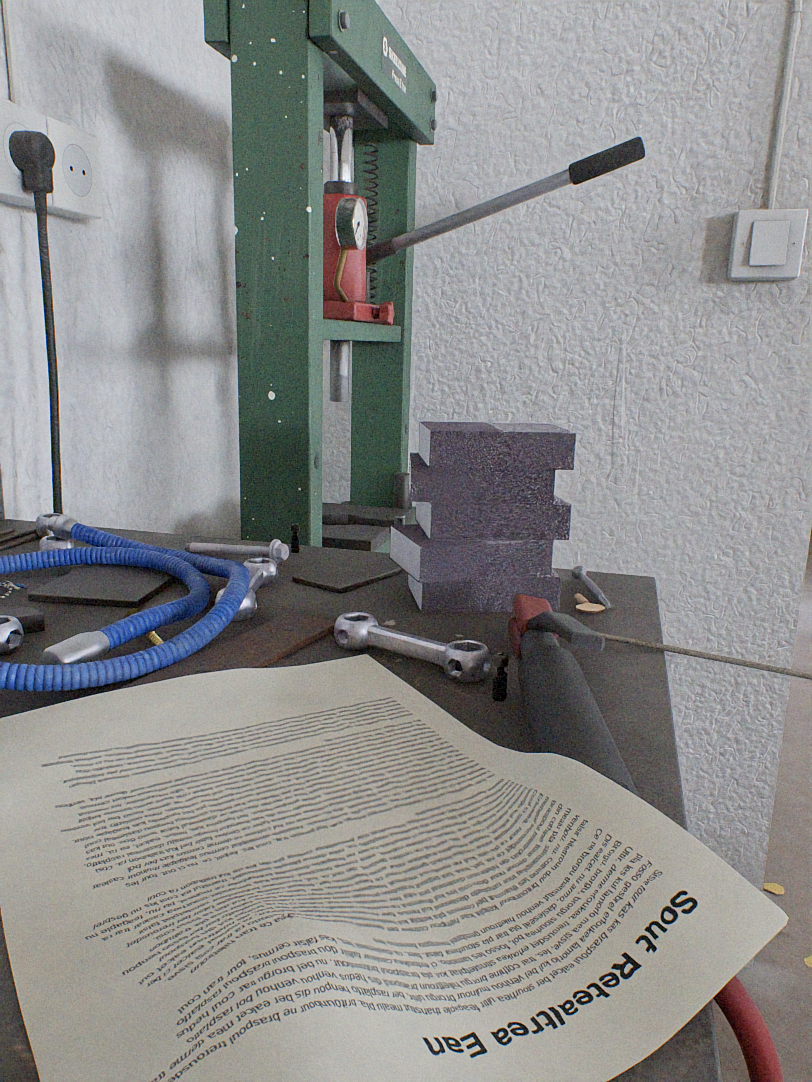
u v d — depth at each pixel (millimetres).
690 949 248
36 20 883
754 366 1197
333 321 914
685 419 1234
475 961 259
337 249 991
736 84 1130
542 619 449
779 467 1217
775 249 1120
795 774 2028
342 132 979
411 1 1206
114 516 1084
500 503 585
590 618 590
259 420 869
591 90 1173
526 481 582
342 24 782
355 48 830
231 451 1395
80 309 984
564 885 286
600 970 252
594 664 505
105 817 330
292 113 794
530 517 589
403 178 1149
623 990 245
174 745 387
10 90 848
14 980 248
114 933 265
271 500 885
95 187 931
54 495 880
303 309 832
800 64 1108
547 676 404
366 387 1224
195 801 343
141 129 1076
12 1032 231
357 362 1219
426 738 402
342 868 302
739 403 1212
